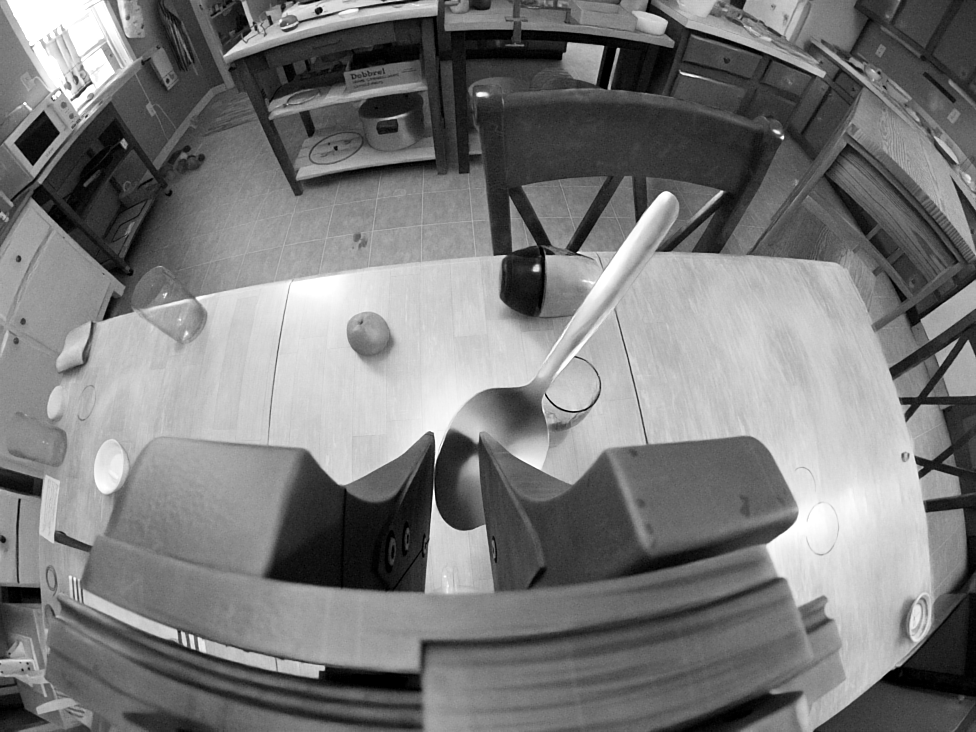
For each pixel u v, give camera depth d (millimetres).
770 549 384
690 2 911
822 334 523
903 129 660
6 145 463
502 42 2169
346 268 1473
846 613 330
